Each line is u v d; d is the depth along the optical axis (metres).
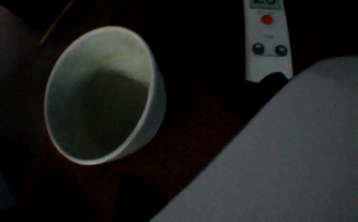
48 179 0.217
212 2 0.223
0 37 1.803
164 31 0.227
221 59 0.200
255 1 0.188
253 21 0.184
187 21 0.223
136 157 0.196
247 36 0.183
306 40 0.182
